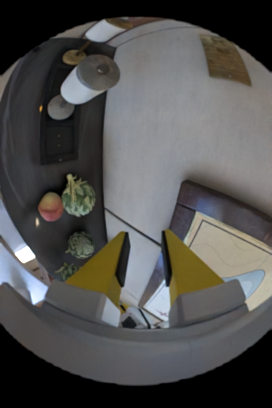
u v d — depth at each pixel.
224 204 0.160
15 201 0.206
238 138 0.129
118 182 0.378
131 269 0.540
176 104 0.177
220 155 0.165
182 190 0.207
